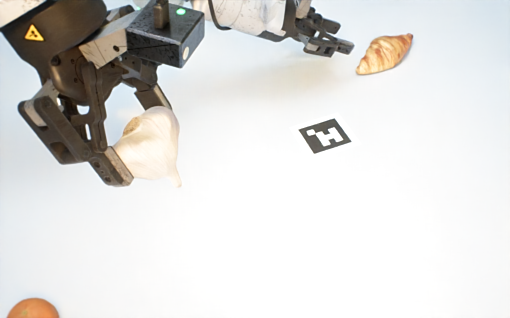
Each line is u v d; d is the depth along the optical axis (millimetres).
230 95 1149
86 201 990
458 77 1133
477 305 806
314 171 996
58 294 869
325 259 875
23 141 1104
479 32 1225
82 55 500
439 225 901
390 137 1037
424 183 960
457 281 833
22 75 1246
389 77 1149
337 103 1109
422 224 905
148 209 967
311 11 1105
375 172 984
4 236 952
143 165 535
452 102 1086
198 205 965
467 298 814
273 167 1010
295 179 987
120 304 850
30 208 989
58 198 999
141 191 996
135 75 549
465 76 1133
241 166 1017
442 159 992
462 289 824
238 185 988
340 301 826
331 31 1147
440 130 1039
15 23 458
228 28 1041
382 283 840
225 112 1116
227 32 1296
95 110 497
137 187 1002
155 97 571
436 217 912
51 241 938
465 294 818
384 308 813
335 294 834
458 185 951
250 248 899
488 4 1292
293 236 908
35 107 463
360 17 1296
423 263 857
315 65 1192
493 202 923
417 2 1318
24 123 1139
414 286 833
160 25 449
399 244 883
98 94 502
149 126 543
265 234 915
